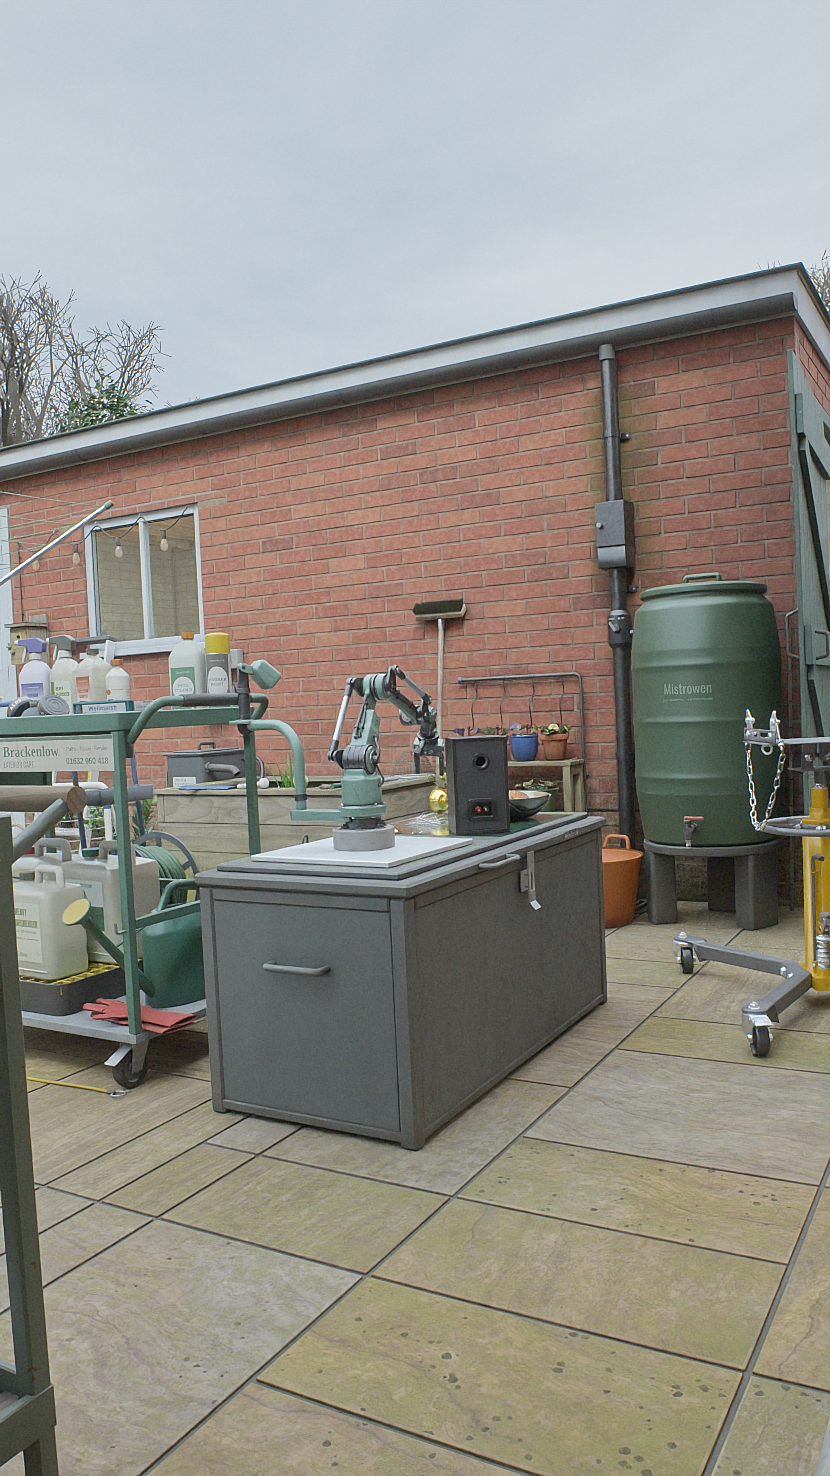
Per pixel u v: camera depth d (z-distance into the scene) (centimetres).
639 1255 171.4
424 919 220.8
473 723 501.7
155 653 602.5
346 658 539.0
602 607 471.0
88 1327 157.4
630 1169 203.2
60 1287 169.1
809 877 302.4
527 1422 132.2
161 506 594.1
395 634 524.2
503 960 253.6
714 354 440.3
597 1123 226.1
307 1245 179.6
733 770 390.6
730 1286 160.8
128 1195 201.5
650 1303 157.2
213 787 487.9
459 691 508.5
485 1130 225.2
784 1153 206.3
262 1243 181.2
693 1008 304.3
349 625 537.0
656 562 457.8
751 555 437.9
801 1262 166.4
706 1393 135.9
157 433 575.7
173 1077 266.8
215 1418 135.5
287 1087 231.5
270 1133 228.7
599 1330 151.3
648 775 408.1
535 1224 183.6
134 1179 208.7
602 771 475.5
